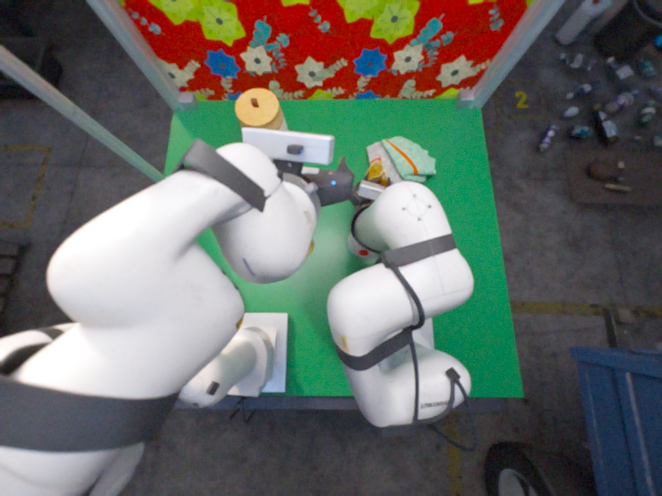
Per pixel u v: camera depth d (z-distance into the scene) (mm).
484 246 701
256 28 602
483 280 682
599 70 1827
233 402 629
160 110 1801
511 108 1769
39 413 122
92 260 134
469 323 659
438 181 744
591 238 1566
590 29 1906
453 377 355
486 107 1774
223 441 1356
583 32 1807
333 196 314
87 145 1749
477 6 556
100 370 138
